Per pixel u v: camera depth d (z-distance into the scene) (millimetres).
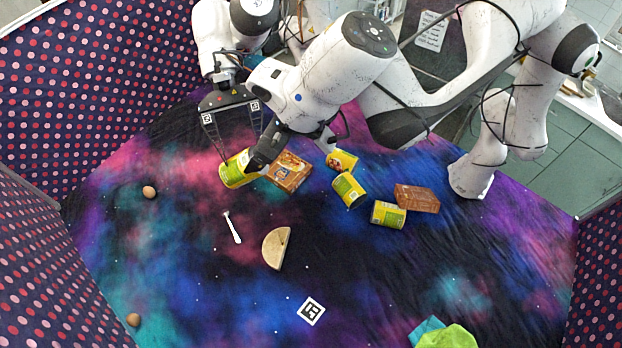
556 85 453
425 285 719
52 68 598
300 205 861
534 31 306
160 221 806
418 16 1172
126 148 985
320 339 634
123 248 741
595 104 1015
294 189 878
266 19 442
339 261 760
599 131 989
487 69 311
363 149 1002
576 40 301
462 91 319
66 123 726
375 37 250
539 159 1350
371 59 249
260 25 446
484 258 762
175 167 934
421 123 318
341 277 733
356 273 740
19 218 506
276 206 856
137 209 826
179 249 756
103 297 638
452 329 613
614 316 459
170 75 1039
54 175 758
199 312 654
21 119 573
